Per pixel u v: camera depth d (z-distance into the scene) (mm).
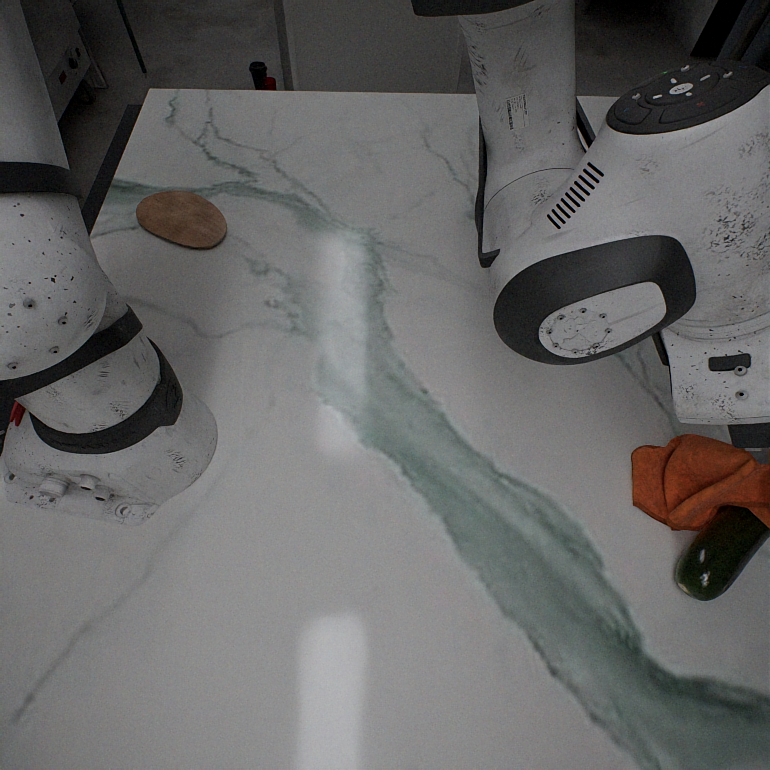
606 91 2721
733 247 257
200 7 3077
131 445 447
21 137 226
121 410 414
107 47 2787
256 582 491
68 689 439
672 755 429
